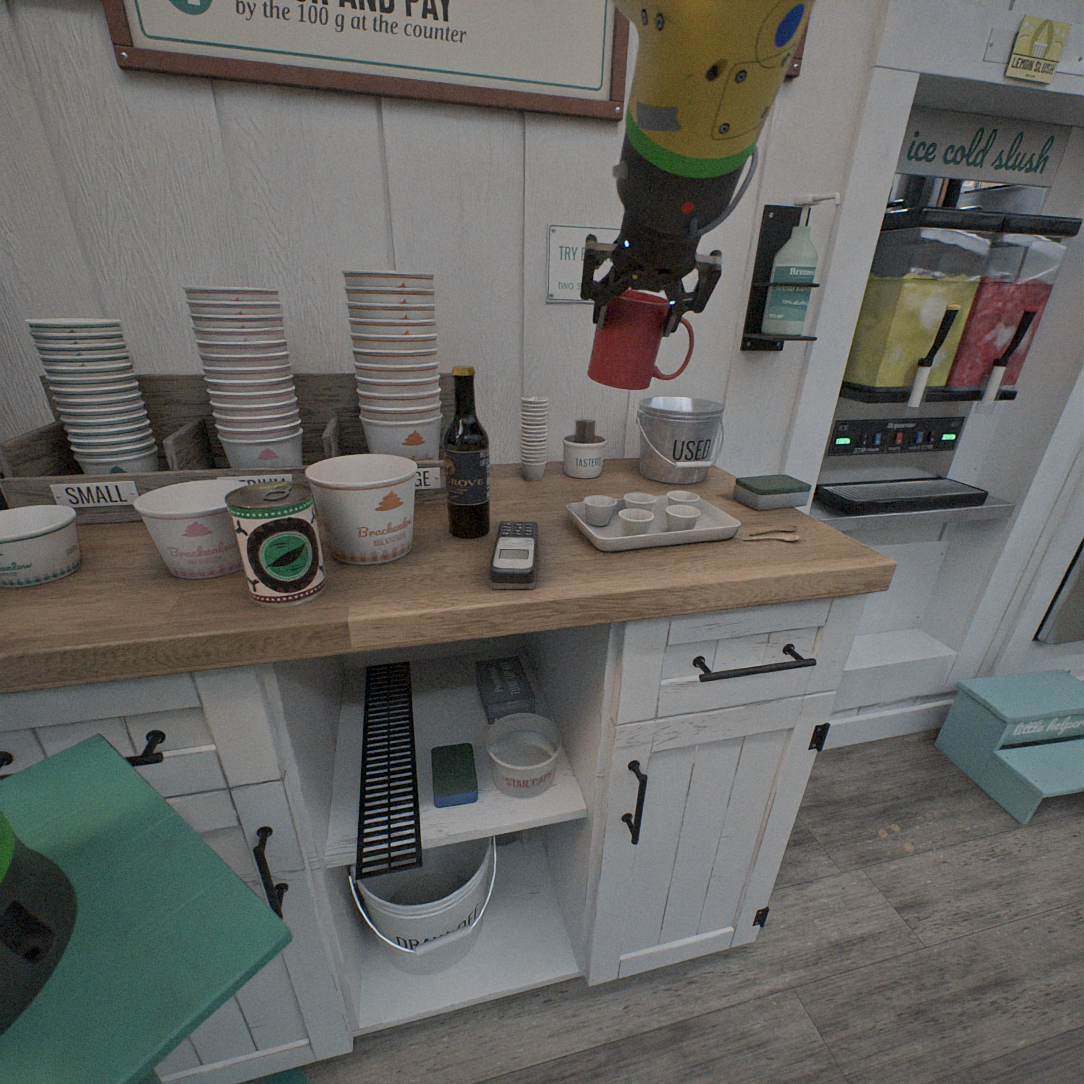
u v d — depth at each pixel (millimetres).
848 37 867
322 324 863
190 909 357
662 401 978
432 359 773
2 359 786
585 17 775
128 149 723
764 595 636
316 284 838
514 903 1083
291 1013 810
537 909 1074
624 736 715
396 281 698
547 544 687
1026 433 1370
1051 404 1312
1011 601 1576
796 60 851
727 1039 992
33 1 648
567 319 949
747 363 1064
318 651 528
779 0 318
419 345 744
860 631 1659
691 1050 976
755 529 749
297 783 646
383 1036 984
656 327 638
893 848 1349
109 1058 288
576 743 853
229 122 735
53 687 481
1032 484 1368
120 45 672
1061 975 1101
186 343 831
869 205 971
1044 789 1363
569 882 984
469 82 775
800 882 1264
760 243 966
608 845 807
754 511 813
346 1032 851
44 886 337
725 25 328
